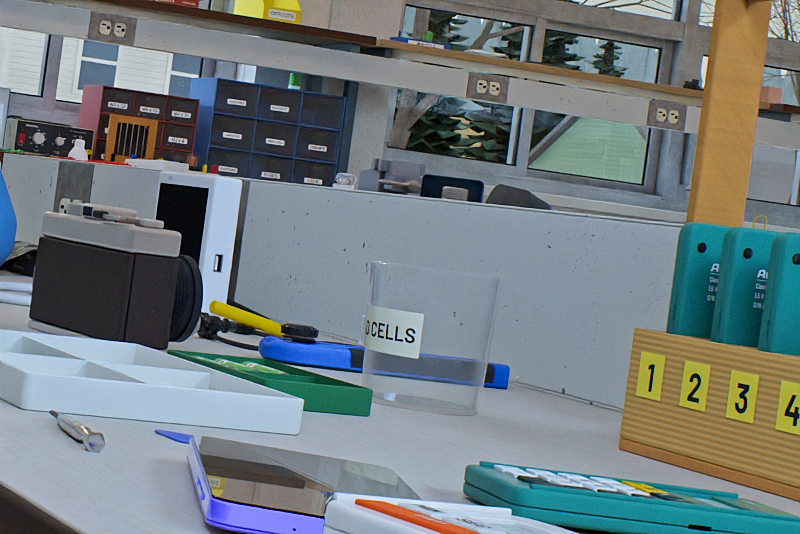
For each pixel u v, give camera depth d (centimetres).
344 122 553.6
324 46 547.5
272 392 94.4
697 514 72.0
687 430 99.5
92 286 126.3
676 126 563.3
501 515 57.7
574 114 553.5
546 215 139.9
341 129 534.7
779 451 93.1
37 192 244.4
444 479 82.6
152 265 123.0
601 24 598.3
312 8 555.8
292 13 528.4
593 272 133.8
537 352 138.9
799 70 620.8
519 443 101.2
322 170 541.6
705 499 77.8
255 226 184.5
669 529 71.9
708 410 98.2
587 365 133.2
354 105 554.3
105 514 62.7
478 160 589.4
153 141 511.0
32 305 133.9
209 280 164.5
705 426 98.3
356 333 163.8
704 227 102.7
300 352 132.0
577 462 95.9
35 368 98.5
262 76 552.1
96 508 63.6
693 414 99.2
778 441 93.2
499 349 143.4
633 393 104.0
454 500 76.6
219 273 164.7
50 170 240.8
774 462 93.3
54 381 87.8
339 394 103.6
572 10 595.2
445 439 98.4
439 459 89.5
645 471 95.9
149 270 122.9
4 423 81.9
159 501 66.8
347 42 533.2
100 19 511.2
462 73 542.6
